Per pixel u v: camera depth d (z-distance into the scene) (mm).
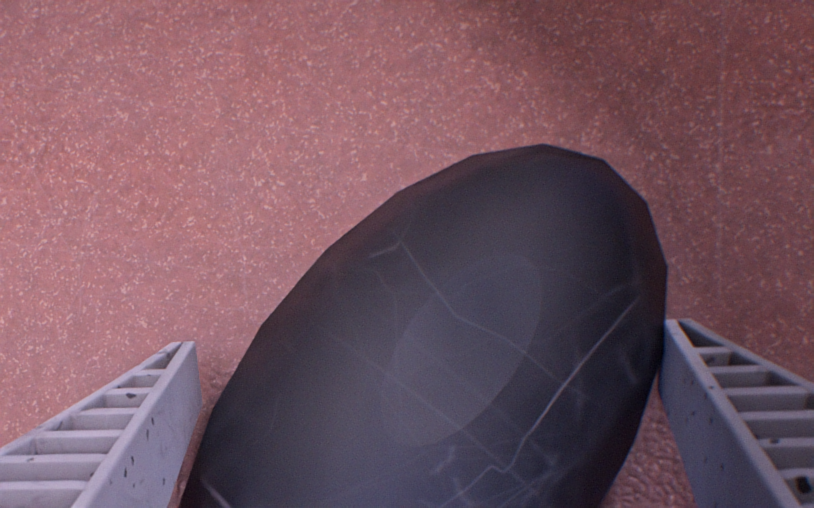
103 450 157
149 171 214
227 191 211
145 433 161
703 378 151
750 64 197
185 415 185
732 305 193
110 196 215
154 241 212
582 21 203
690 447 157
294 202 209
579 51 203
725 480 138
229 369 207
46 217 217
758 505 123
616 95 201
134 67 218
